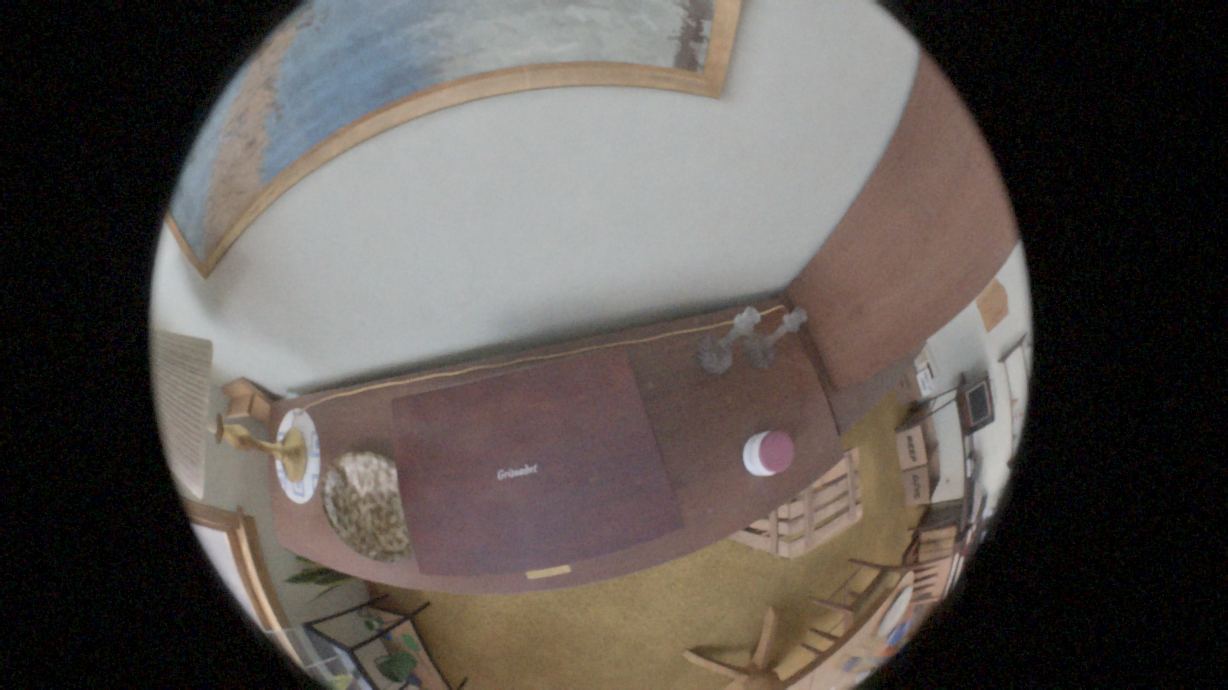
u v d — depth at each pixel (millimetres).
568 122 220
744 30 118
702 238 430
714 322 572
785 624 630
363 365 505
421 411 342
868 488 990
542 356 525
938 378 915
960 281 130
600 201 325
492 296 439
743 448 444
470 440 329
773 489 401
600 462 324
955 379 700
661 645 695
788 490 396
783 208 385
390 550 314
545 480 311
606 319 606
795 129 235
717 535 368
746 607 764
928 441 880
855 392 509
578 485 309
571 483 310
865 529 842
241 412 307
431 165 217
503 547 265
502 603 817
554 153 250
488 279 401
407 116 147
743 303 712
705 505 397
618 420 350
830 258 470
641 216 362
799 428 456
